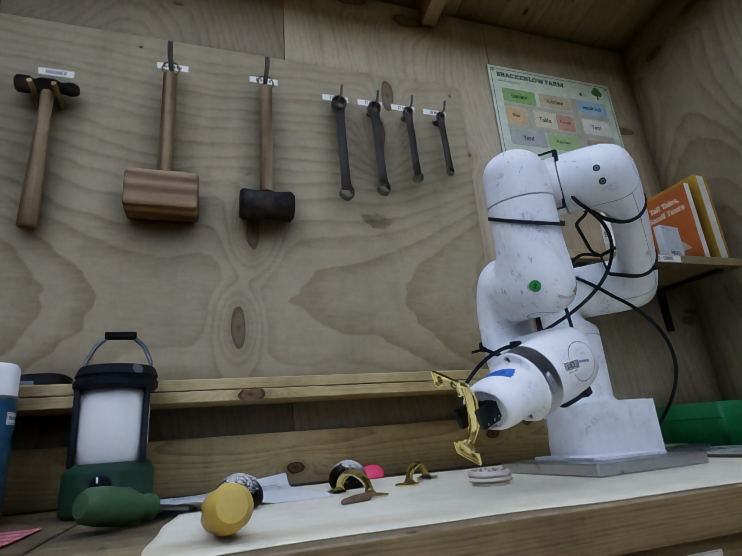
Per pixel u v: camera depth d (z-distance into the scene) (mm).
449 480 706
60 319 830
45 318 824
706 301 1285
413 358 1003
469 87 1321
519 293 554
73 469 605
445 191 1166
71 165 918
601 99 1468
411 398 989
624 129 1461
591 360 537
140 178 876
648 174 1429
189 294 908
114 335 695
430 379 897
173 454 810
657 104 1444
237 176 1014
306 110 1119
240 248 966
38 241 859
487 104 1321
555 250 548
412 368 996
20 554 389
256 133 1060
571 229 1268
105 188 924
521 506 414
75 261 866
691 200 1180
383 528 363
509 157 572
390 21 1310
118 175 939
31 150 870
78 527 523
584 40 1527
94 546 392
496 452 984
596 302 733
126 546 381
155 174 887
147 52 1043
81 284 857
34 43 973
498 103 1330
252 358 906
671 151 1396
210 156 1010
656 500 413
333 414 932
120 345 845
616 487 488
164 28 1091
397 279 1051
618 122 1463
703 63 1311
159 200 874
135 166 955
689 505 421
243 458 840
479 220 1186
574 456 673
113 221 909
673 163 1389
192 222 944
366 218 1076
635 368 1186
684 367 1235
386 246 1068
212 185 991
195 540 377
